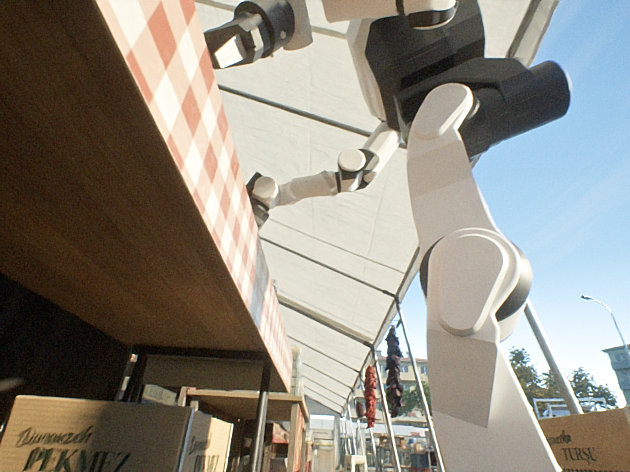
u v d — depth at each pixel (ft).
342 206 9.497
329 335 19.931
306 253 13.239
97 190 1.606
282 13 1.886
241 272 1.662
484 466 1.218
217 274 2.303
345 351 20.809
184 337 3.669
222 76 7.999
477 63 2.226
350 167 3.157
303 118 7.804
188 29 0.963
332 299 15.215
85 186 1.585
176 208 1.691
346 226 10.120
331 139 7.889
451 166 1.887
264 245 14.356
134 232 1.906
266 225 12.938
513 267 1.399
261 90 7.770
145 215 1.758
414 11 1.891
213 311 2.925
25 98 1.192
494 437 1.249
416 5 1.845
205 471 2.033
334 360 23.947
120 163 1.442
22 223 1.892
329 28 5.852
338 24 5.701
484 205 1.739
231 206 1.450
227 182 1.381
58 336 4.538
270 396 7.499
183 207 1.681
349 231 10.292
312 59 6.525
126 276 2.414
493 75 2.119
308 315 18.654
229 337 3.571
